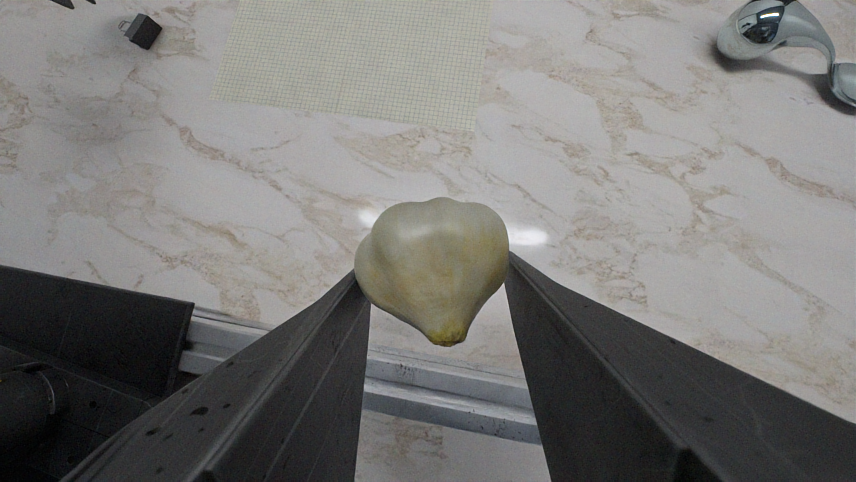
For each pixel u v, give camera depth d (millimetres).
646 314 245
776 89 270
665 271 250
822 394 228
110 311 224
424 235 68
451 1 305
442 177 274
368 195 276
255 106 298
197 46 314
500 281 80
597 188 264
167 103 305
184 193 287
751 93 271
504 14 299
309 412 55
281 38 309
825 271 242
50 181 298
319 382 60
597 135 272
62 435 201
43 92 316
